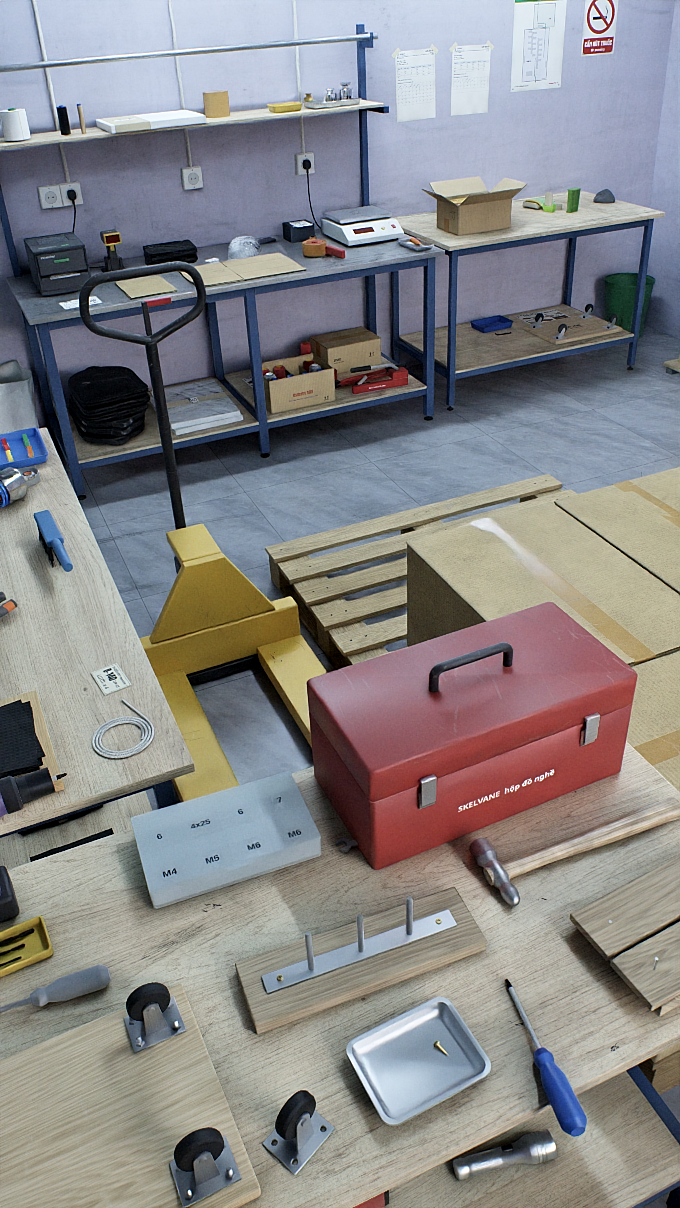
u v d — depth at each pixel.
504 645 1.280
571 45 4.540
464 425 4.405
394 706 1.245
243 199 4.293
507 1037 1.048
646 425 4.304
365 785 1.175
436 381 4.894
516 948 1.143
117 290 3.750
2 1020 1.096
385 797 1.180
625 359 5.030
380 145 4.419
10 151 3.814
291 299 4.637
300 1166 0.941
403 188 4.574
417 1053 1.033
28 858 2.075
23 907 1.232
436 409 4.582
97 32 3.721
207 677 2.866
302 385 4.164
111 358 4.426
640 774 1.377
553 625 1.379
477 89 4.466
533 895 1.207
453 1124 0.970
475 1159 1.451
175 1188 0.914
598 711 1.279
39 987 1.109
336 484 3.961
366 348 4.553
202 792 2.378
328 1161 0.946
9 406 3.975
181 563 2.686
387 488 3.906
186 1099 0.989
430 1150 0.950
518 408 4.542
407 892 1.222
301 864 1.270
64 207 4.006
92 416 3.914
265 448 4.194
